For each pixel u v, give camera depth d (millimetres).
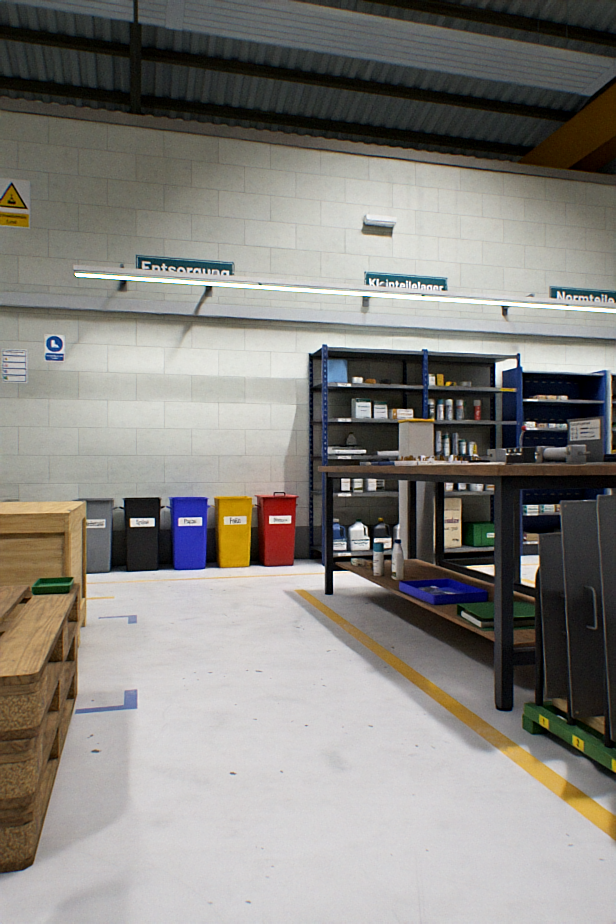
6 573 2765
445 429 6791
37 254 5818
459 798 1778
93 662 3022
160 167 6081
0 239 5744
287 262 6378
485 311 6905
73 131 5893
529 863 1486
